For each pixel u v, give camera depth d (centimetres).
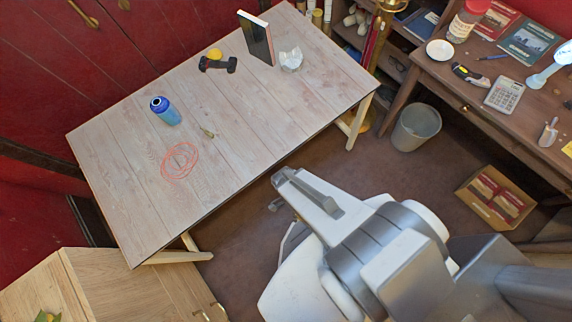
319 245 49.2
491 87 95.8
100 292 75.9
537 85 93.3
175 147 100.8
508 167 161.3
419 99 178.1
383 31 109.5
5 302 71.1
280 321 45.2
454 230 150.8
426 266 28.8
